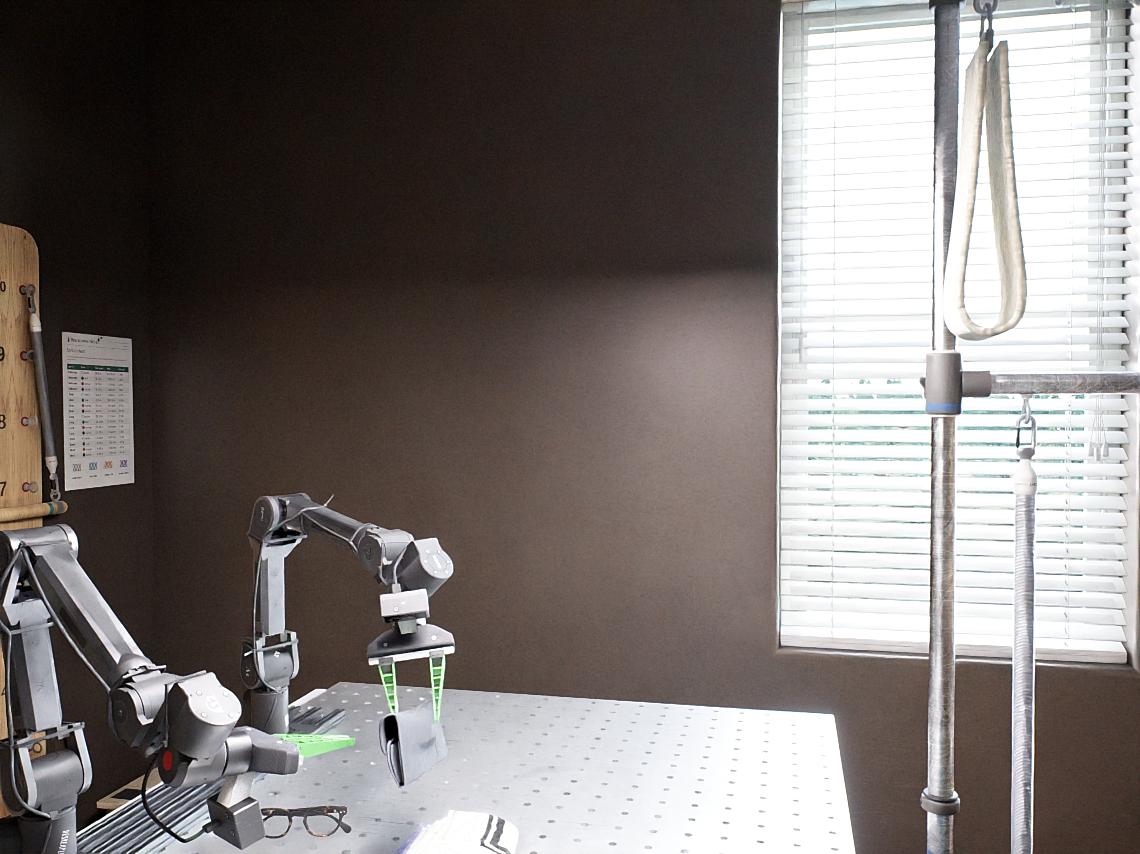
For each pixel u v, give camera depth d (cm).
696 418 256.6
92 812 269.4
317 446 281.5
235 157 285.2
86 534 266.6
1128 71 238.1
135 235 286.1
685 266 256.2
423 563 141.1
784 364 256.4
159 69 290.2
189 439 290.9
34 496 242.9
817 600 258.8
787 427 264.0
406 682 277.0
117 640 111.3
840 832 137.4
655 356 258.6
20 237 238.1
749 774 159.2
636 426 260.2
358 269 277.3
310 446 282.0
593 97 260.7
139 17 287.4
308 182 280.1
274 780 156.8
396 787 153.9
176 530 292.7
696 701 258.4
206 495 290.1
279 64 281.3
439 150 270.9
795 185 258.3
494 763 165.3
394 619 136.0
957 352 123.2
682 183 255.9
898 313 250.0
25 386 239.8
